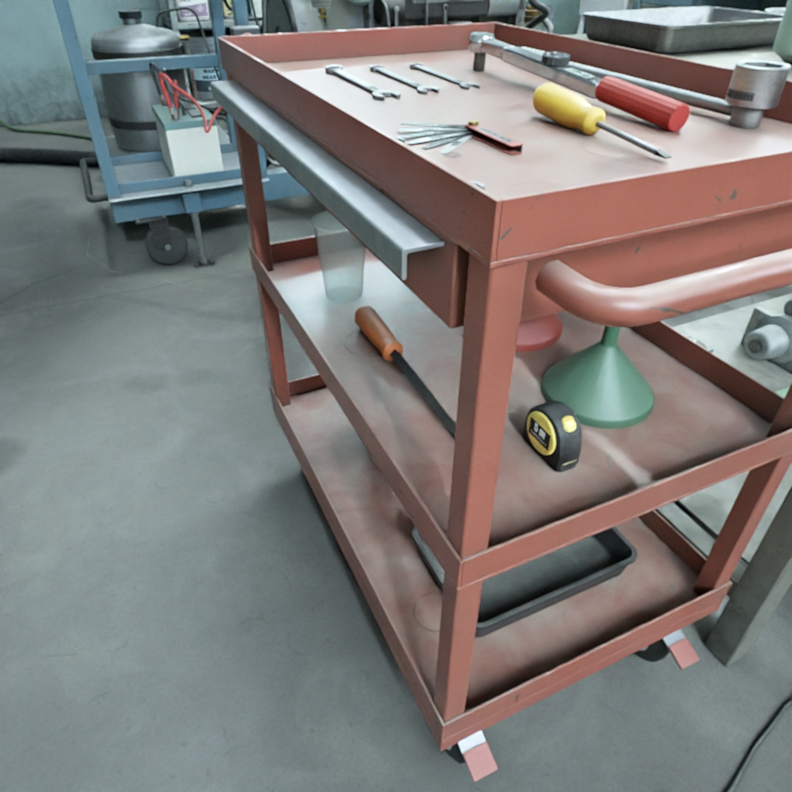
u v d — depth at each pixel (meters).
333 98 0.774
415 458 0.740
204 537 1.301
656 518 1.045
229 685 1.045
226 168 2.346
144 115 2.392
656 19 1.112
